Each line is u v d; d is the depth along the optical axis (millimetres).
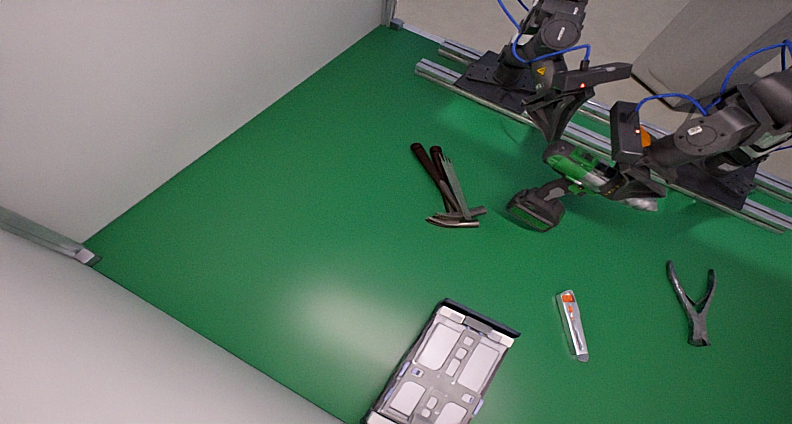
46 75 560
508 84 1069
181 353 484
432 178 940
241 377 560
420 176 975
